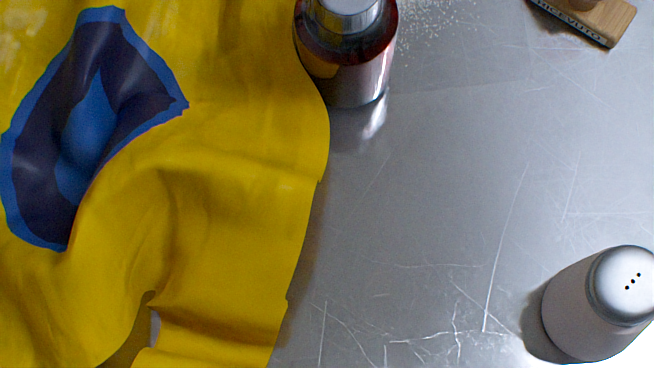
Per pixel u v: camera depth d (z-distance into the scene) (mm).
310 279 748
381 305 747
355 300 747
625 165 762
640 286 640
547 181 760
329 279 748
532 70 770
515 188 759
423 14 773
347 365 741
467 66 769
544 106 766
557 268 752
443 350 744
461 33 772
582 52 772
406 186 758
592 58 771
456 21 773
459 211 756
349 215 754
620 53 772
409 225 754
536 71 770
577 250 754
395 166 759
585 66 771
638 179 761
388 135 762
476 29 773
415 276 750
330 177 757
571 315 685
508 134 763
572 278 680
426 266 751
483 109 765
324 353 742
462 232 754
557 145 763
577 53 772
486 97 767
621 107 767
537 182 759
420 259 751
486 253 753
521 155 762
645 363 745
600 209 758
